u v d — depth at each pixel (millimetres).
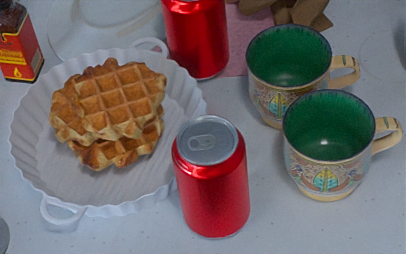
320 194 822
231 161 745
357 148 853
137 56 939
